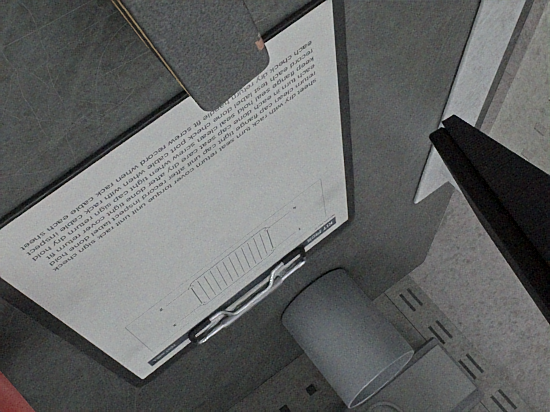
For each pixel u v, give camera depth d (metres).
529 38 1.104
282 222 0.543
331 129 0.484
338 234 0.644
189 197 0.428
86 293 0.432
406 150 0.613
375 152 0.572
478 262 1.007
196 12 0.229
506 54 0.602
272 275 0.593
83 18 0.284
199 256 0.494
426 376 0.817
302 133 0.462
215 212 0.463
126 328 0.501
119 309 0.474
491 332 0.952
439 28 0.489
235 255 0.531
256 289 0.609
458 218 1.045
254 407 0.849
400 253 0.837
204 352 0.651
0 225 0.337
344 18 0.398
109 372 0.547
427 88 0.548
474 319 0.962
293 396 0.855
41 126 0.312
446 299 0.978
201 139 0.392
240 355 0.725
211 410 0.801
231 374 0.752
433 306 0.912
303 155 0.485
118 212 0.391
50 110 0.309
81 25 0.286
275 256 0.583
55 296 0.411
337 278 0.708
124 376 0.563
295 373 0.870
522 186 0.066
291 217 0.547
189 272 0.502
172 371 0.633
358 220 0.662
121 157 0.358
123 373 0.557
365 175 0.594
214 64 0.254
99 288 0.437
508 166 0.069
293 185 0.509
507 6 0.523
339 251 0.690
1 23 0.262
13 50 0.274
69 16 0.279
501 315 0.964
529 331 0.951
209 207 0.453
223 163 0.425
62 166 0.340
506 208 0.066
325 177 0.534
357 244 0.710
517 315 0.963
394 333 0.684
